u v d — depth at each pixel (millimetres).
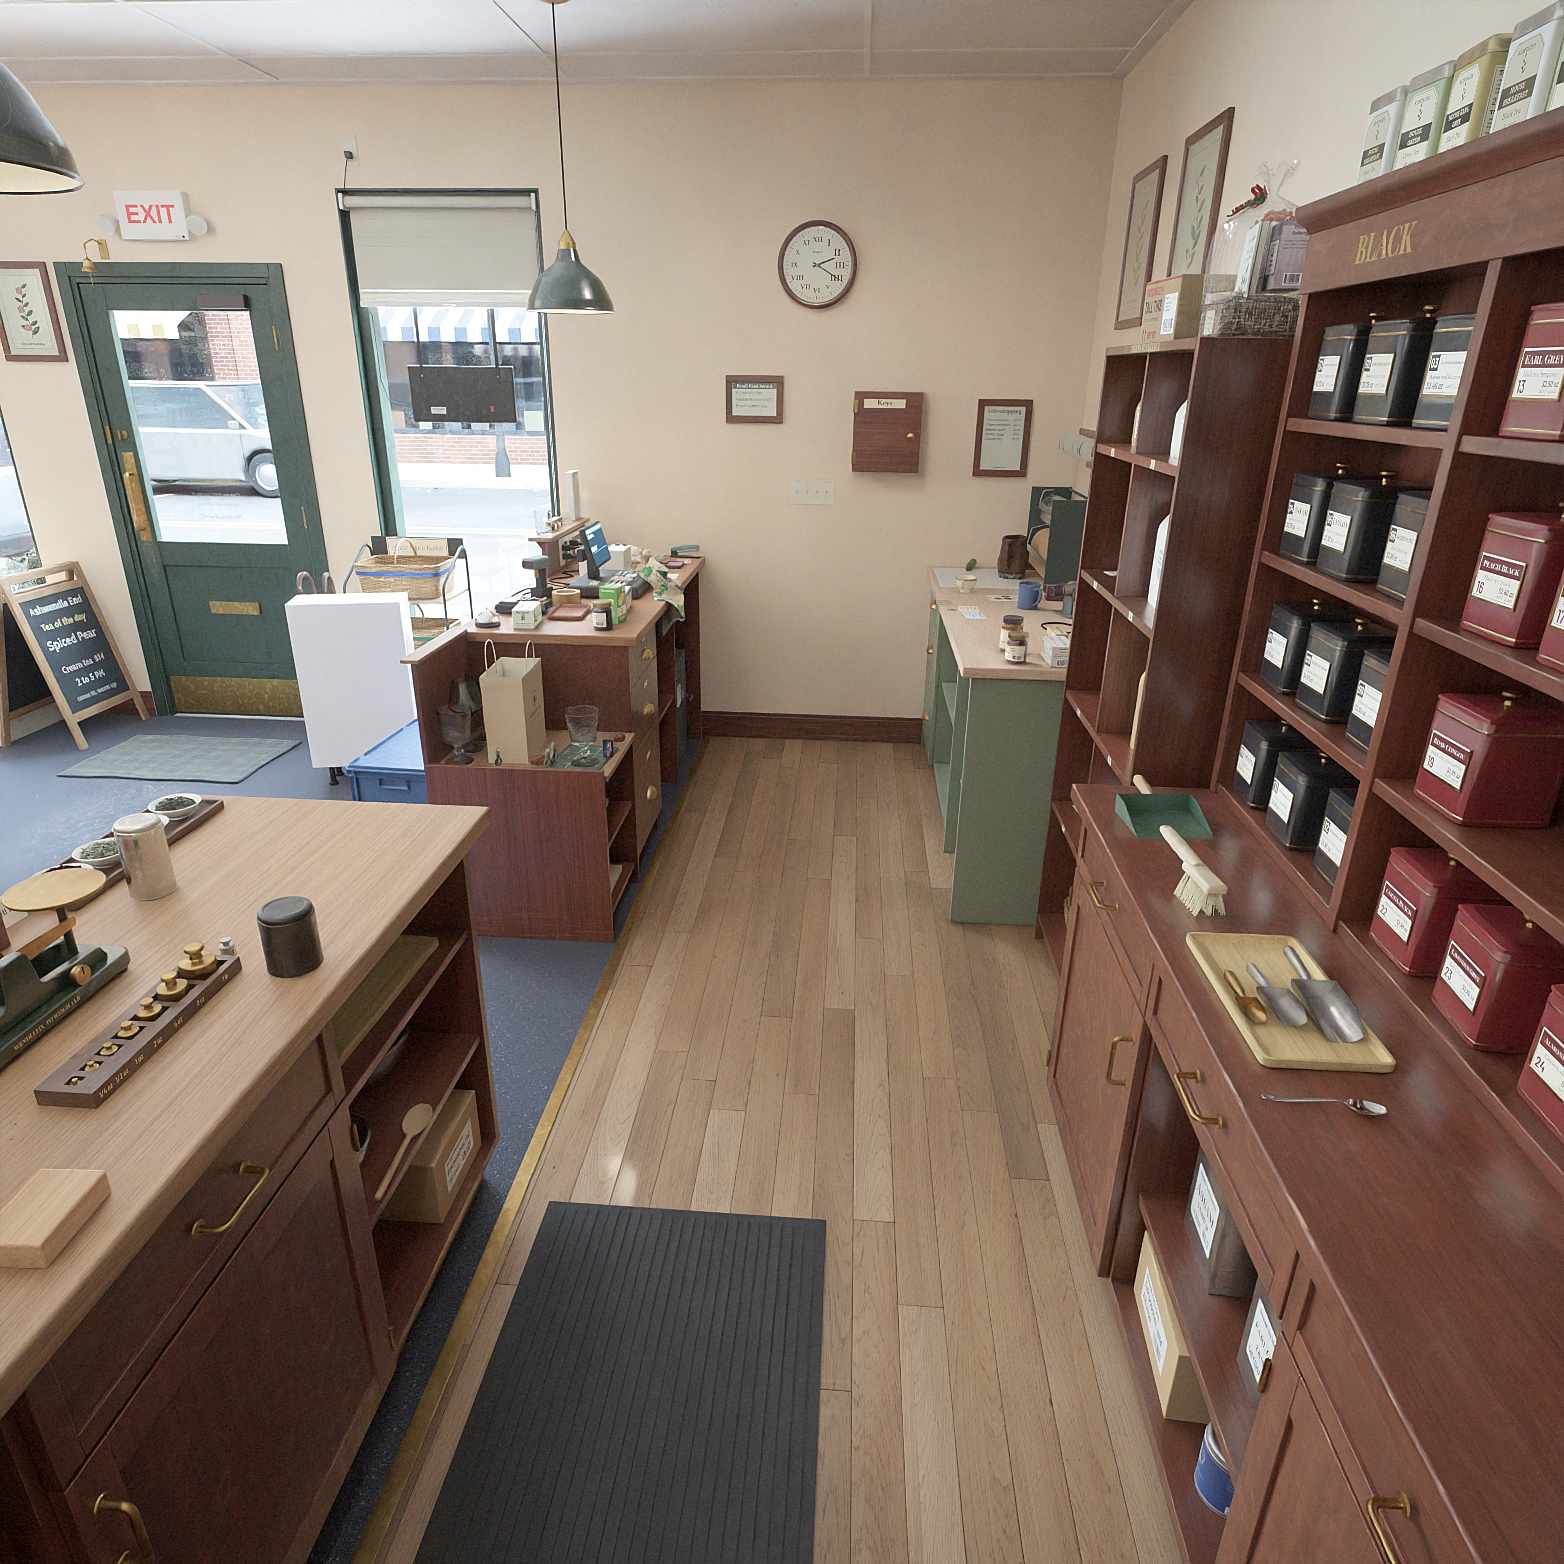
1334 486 1710
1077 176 4125
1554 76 1239
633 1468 1702
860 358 4445
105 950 1435
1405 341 1510
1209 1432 1540
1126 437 2732
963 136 4104
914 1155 2398
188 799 1938
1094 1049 2065
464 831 1890
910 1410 1807
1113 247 4051
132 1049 1240
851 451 4510
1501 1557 760
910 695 5005
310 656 4240
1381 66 1977
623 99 4146
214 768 4646
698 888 3630
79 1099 1169
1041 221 4195
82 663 4947
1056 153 4101
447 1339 1925
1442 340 1428
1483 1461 828
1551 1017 1163
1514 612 1254
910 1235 2175
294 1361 1410
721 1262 2099
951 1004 2978
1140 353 2393
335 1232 1513
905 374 4456
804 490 4670
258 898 1642
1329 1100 1223
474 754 3232
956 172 4153
